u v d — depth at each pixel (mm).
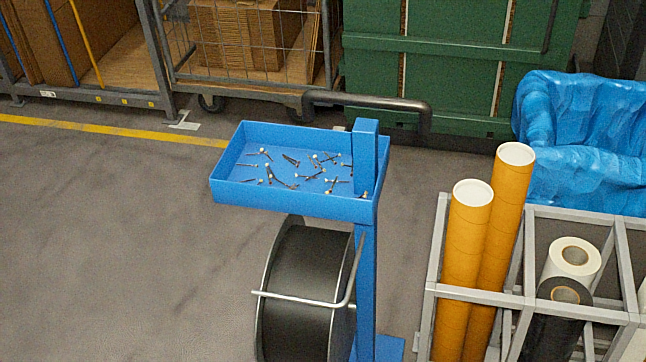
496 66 2076
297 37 2758
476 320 1458
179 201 2261
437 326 1324
